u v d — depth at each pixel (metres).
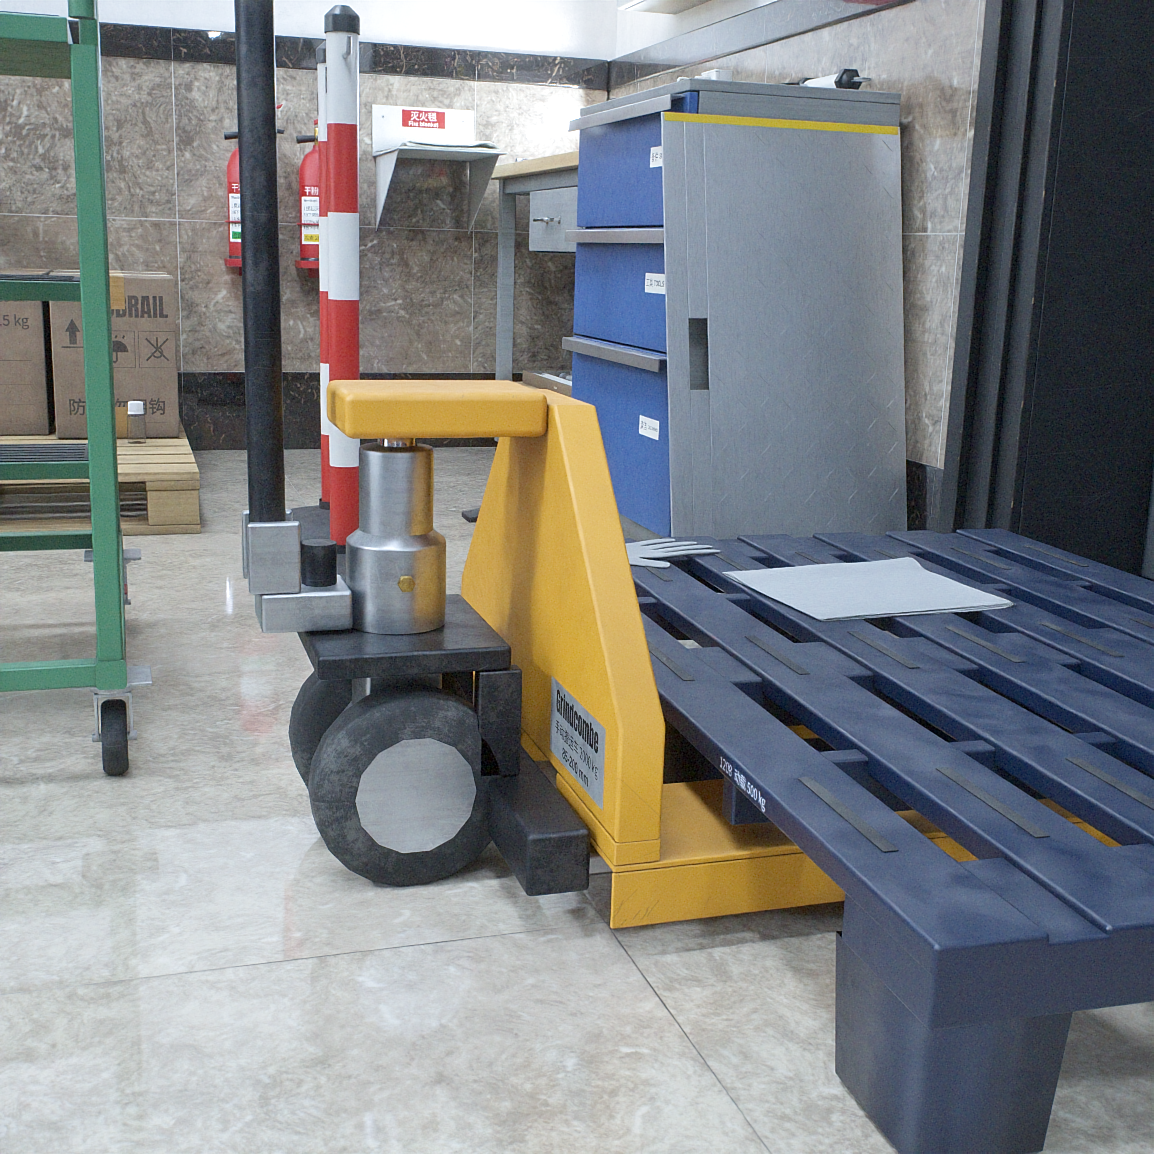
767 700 1.382
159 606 2.201
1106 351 2.237
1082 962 0.868
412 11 3.777
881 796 1.179
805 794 1.067
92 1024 1.028
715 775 1.385
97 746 1.588
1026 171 2.177
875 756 1.158
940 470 2.429
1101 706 1.304
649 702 1.112
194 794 1.460
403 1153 0.893
